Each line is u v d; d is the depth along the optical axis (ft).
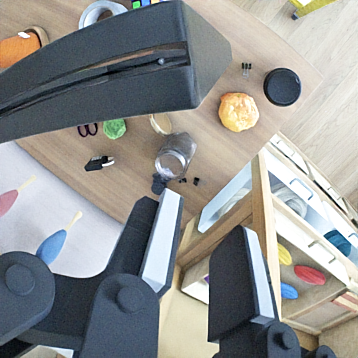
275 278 1.007
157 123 1.515
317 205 2.473
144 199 0.228
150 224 0.206
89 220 2.290
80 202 2.369
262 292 0.179
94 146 1.975
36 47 1.466
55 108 0.214
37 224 1.898
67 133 1.976
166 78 0.175
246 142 1.627
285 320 2.339
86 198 2.356
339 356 1.963
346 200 4.023
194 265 2.210
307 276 1.750
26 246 1.693
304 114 3.733
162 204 0.214
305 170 3.311
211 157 1.760
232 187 2.657
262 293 0.178
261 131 1.556
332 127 3.682
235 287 0.202
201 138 1.700
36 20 1.439
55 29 1.467
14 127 0.243
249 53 1.305
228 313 0.188
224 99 1.453
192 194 1.982
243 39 1.267
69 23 1.424
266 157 2.478
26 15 1.419
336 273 1.561
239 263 0.219
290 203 2.696
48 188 2.228
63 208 2.192
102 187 2.207
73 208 2.267
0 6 1.376
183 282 2.163
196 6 1.217
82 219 2.247
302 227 1.687
